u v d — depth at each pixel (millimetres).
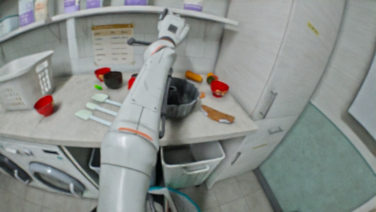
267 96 566
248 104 667
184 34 454
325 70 585
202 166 799
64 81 669
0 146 249
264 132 777
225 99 757
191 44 886
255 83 608
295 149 840
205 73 1052
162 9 518
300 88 612
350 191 298
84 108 507
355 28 290
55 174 443
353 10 254
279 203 877
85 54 718
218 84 801
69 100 528
